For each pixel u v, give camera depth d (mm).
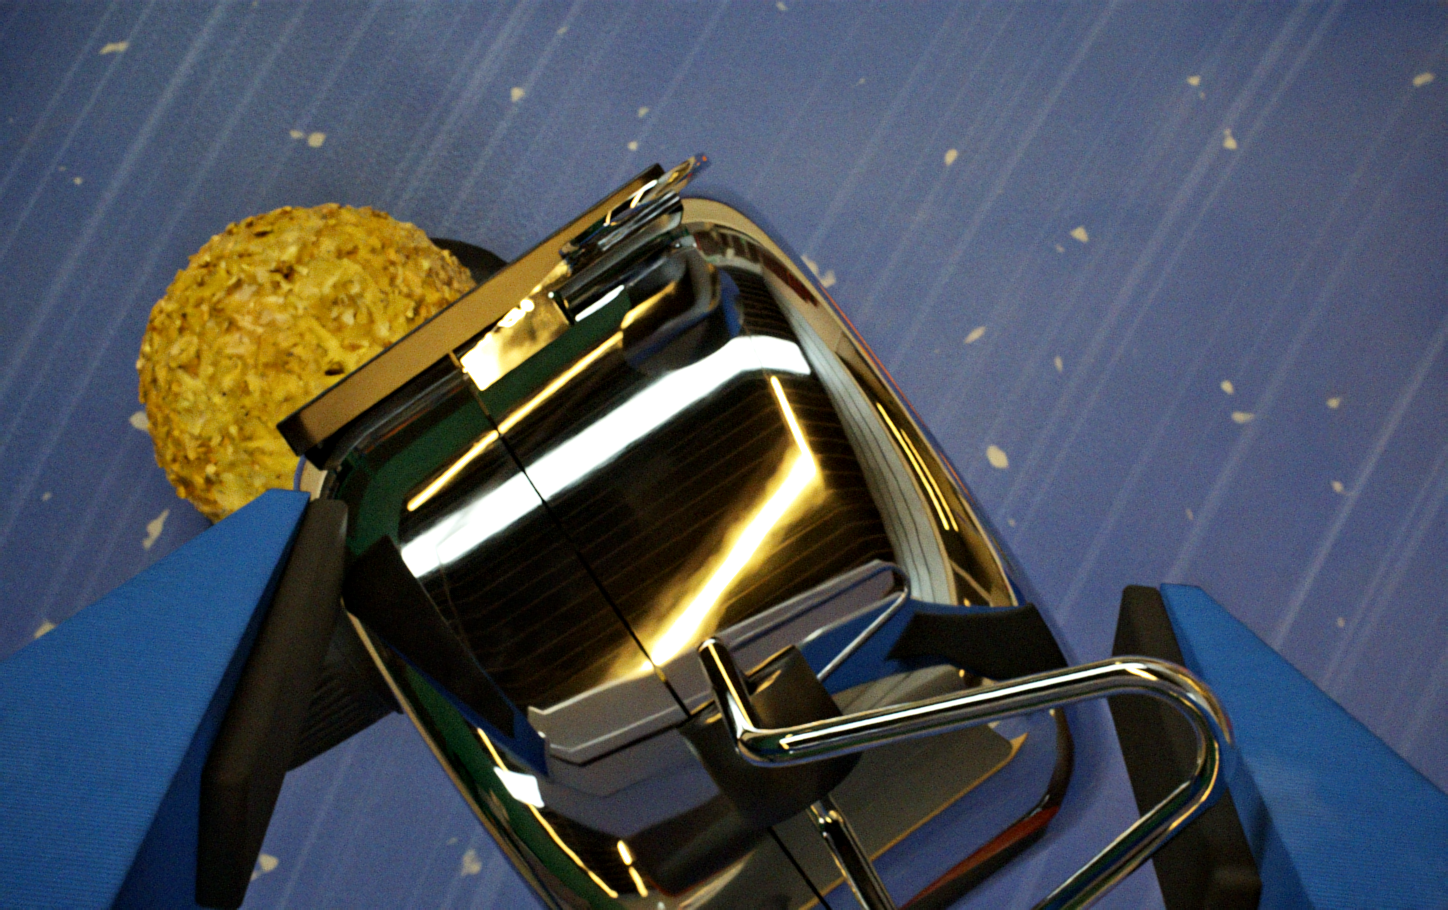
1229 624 143
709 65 397
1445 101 373
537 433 147
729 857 145
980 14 391
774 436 144
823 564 143
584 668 142
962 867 153
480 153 400
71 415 401
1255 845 121
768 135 392
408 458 150
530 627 143
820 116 391
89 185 411
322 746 162
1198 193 377
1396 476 360
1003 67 388
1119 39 386
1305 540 360
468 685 143
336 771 377
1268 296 370
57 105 417
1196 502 364
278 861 374
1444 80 374
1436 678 351
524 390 149
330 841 374
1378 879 113
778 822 141
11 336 407
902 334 379
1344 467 361
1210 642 140
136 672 120
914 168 386
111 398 400
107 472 397
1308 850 115
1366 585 356
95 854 102
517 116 401
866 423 144
